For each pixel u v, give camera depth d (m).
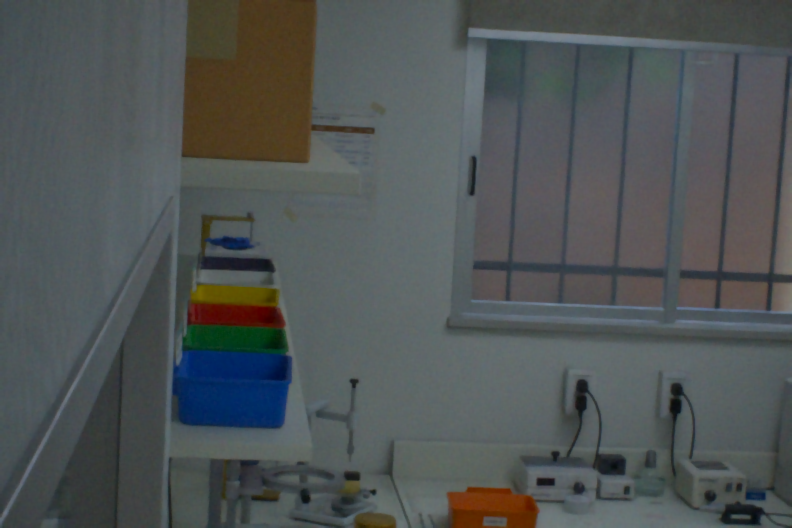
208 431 1.936
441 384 3.921
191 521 3.416
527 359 3.935
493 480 3.923
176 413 2.027
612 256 3.985
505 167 3.931
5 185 0.208
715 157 4.005
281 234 3.837
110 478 0.707
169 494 3.176
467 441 3.945
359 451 3.921
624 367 3.962
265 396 1.960
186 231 3.814
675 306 4.009
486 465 3.921
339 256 3.858
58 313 0.280
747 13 3.837
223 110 1.427
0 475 0.216
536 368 3.940
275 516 3.492
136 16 0.451
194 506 3.536
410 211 3.861
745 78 3.988
